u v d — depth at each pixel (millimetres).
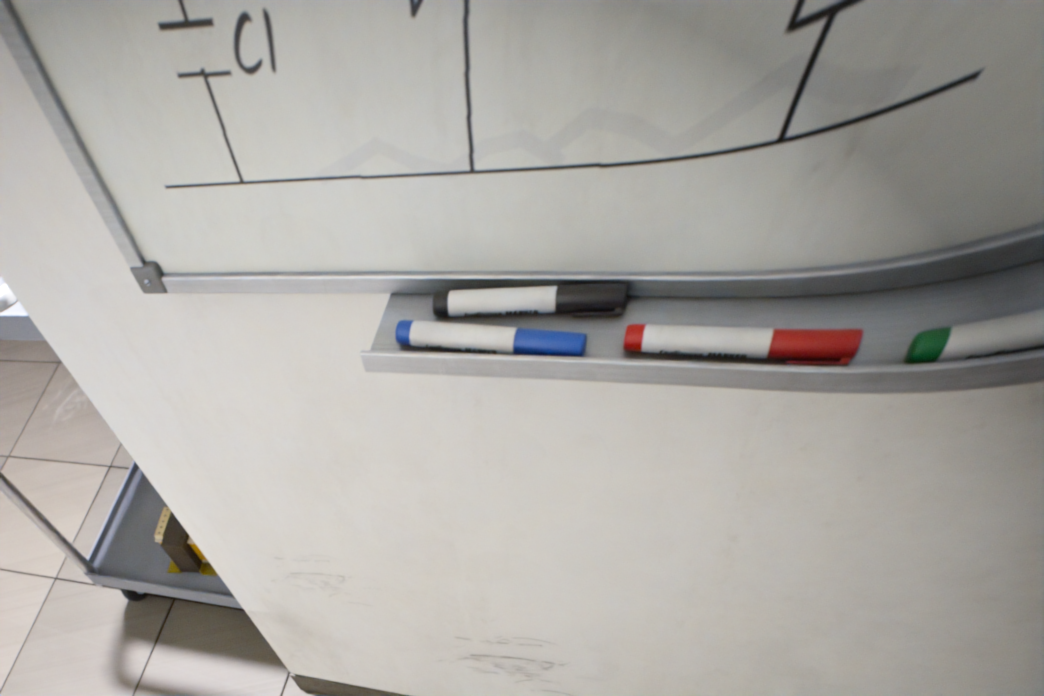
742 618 880
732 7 401
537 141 465
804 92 419
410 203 526
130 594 1708
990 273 471
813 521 702
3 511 2005
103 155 564
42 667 1764
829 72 413
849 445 612
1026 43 408
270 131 509
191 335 726
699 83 422
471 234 534
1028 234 456
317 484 887
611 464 715
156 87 507
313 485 891
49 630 1803
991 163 437
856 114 424
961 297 469
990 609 744
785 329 473
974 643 796
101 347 781
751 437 636
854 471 635
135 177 572
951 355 446
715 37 409
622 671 1087
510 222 517
